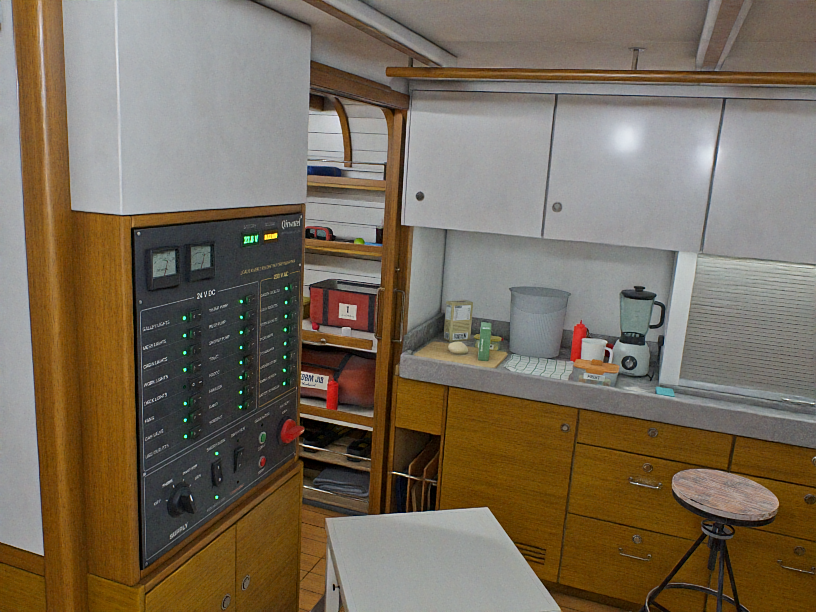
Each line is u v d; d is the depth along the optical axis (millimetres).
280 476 1836
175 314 1342
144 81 1188
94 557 1355
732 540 2583
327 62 2035
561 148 2516
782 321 2549
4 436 1323
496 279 3366
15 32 1127
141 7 1159
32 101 1141
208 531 1549
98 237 1206
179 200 1315
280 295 1714
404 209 2771
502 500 2879
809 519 2476
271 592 1856
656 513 2664
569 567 2830
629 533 2716
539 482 2808
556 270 3257
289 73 1625
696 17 1362
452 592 1702
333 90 2102
